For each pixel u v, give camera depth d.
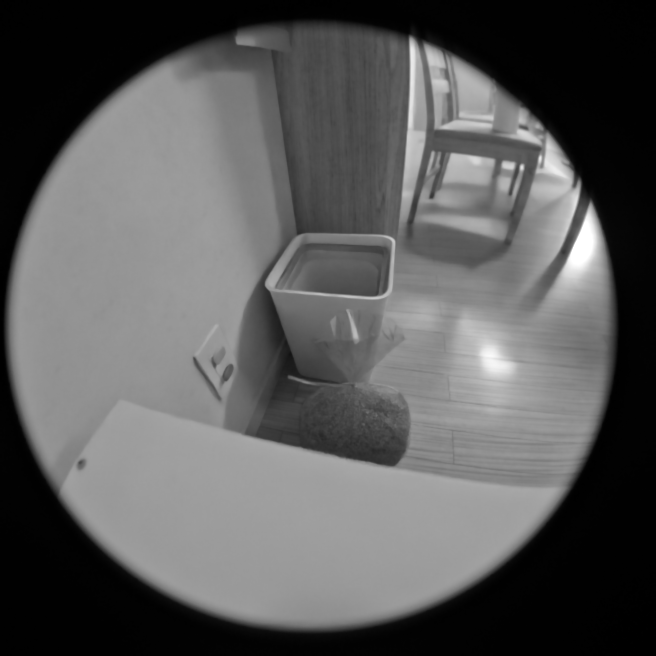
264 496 0.144
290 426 0.611
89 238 0.215
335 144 0.564
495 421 0.563
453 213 1.354
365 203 0.641
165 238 0.304
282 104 0.529
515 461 0.495
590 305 0.780
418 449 0.544
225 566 0.120
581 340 0.685
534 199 1.460
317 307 0.496
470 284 0.916
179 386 0.357
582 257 0.986
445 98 1.519
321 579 0.113
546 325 0.743
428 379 0.663
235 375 0.490
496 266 0.981
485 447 0.526
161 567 0.118
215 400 0.447
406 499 0.136
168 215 0.303
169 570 0.117
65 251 0.195
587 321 0.733
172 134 0.284
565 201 1.445
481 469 0.496
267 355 0.643
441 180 1.571
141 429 0.180
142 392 0.295
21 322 0.165
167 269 0.314
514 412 0.570
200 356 0.385
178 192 0.312
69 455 0.209
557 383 0.603
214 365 0.420
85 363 0.225
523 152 0.848
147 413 0.190
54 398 0.196
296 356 0.641
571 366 0.631
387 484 0.143
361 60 0.438
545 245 1.068
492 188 1.612
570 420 0.530
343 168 0.596
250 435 0.577
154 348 0.308
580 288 0.846
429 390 0.641
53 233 0.182
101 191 0.217
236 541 0.128
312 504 0.139
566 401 0.565
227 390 0.468
